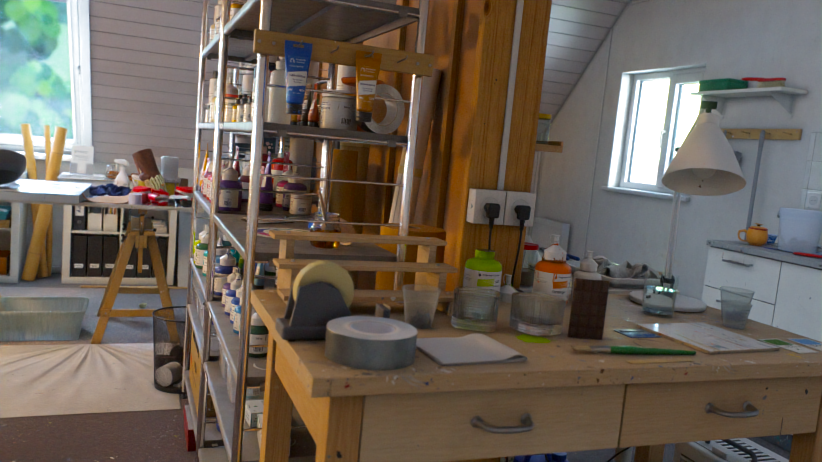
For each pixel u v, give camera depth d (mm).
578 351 1310
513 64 1735
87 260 5474
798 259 3181
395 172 2744
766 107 4126
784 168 3994
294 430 1900
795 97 3949
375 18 1858
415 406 1140
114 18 4617
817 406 1478
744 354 1405
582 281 1396
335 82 2428
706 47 4582
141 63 4930
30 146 5314
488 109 1737
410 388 1085
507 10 1717
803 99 3902
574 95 5940
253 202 1587
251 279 1611
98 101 5116
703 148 1488
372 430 1119
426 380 1093
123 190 4229
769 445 3328
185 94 5219
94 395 3156
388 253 1802
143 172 4196
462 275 1777
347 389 1048
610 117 5475
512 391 1203
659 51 4993
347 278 1240
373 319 1208
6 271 5116
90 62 4845
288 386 1398
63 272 5234
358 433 1109
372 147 3025
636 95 5377
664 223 4870
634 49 5246
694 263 4596
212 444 2507
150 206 3837
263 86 1559
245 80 2658
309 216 2521
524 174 1799
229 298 2198
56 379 3317
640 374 1244
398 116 1771
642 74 5308
